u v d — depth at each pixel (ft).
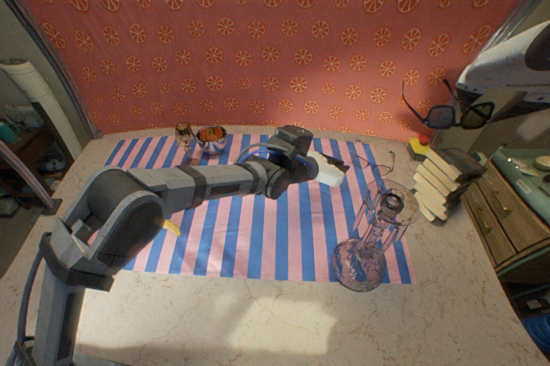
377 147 2.720
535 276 2.936
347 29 1.880
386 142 2.792
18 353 0.863
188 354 1.567
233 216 2.151
